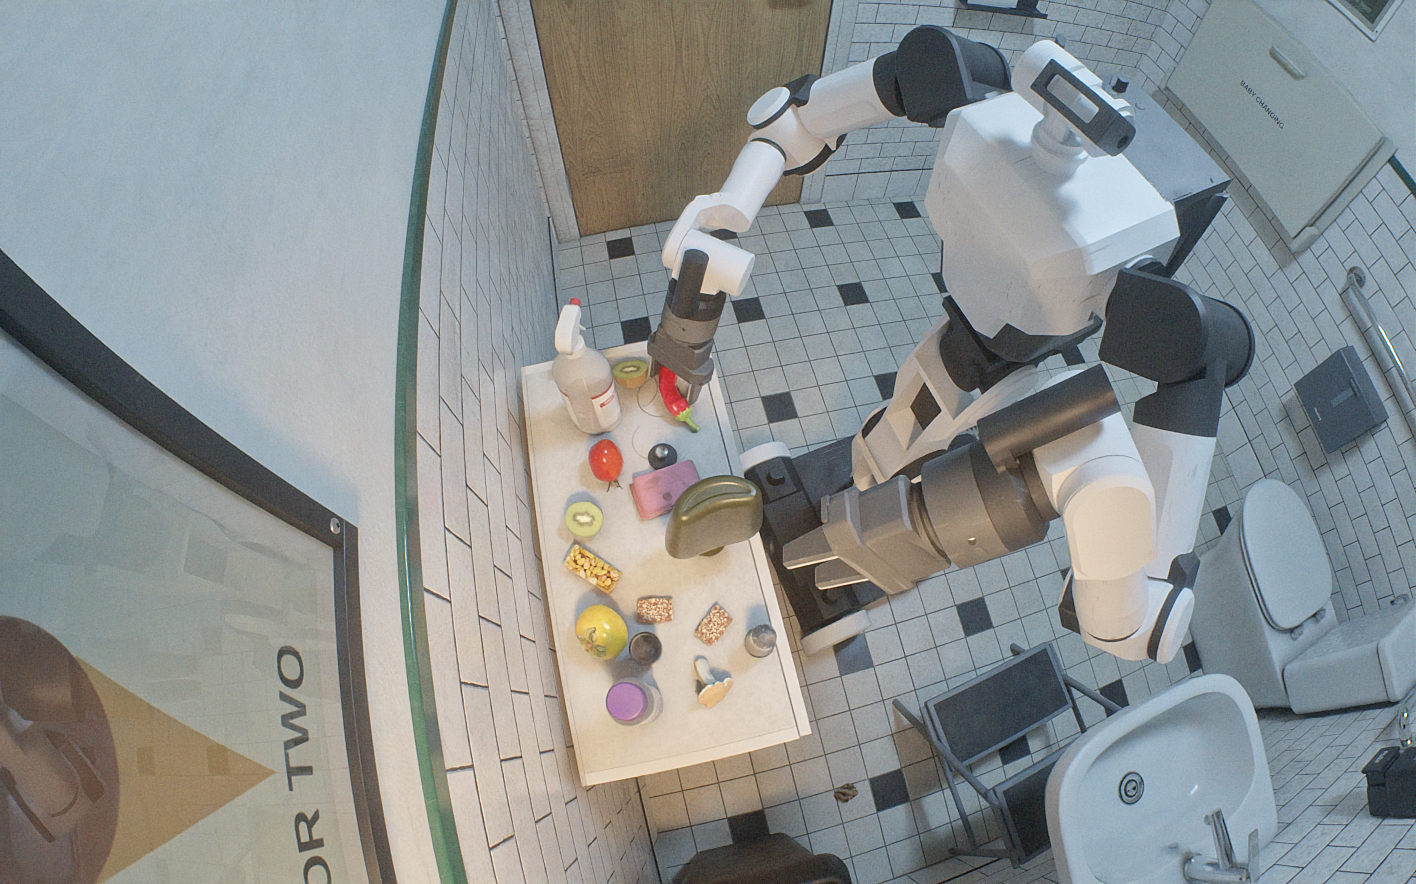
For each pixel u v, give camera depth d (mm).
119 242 166
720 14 1511
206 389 230
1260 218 1530
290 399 312
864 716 1597
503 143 1272
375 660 356
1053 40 1707
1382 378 1181
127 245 172
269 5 272
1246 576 1354
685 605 882
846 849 1448
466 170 863
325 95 375
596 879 736
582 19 1428
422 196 598
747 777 1526
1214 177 484
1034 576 1765
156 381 193
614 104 1733
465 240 810
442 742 417
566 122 1748
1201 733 895
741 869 1103
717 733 810
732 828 1469
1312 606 1257
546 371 1032
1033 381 870
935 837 1457
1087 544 364
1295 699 1160
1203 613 1608
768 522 1618
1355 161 1011
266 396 286
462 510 611
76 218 138
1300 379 1446
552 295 1856
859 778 1528
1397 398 1134
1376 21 775
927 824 1473
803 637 1684
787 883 902
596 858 776
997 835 1454
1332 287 1308
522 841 516
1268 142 1310
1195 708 901
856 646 1675
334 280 389
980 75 609
